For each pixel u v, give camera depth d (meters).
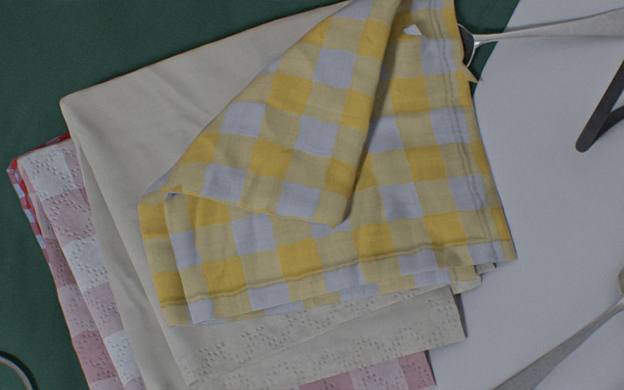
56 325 0.650
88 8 0.698
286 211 0.637
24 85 0.686
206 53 0.665
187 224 0.645
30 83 0.686
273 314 0.636
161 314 0.636
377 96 0.668
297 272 0.639
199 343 0.632
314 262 0.640
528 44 0.691
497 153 0.675
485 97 0.683
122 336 0.635
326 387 0.636
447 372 0.643
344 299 0.638
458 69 0.677
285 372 0.632
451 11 0.688
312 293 0.636
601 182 0.670
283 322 0.636
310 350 0.635
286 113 0.652
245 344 0.633
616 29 0.689
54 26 0.695
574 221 0.664
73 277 0.646
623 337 0.647
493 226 0.659
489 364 0.644
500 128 0.678
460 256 0.648
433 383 0.640
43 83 0.686
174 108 0.662
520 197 0.668
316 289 0.637
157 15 0.697
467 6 0.697
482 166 0.670
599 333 0.648
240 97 0.655
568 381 0.641
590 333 0.639
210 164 0.641
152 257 0.640
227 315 0.633
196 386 0.629
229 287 0.637
